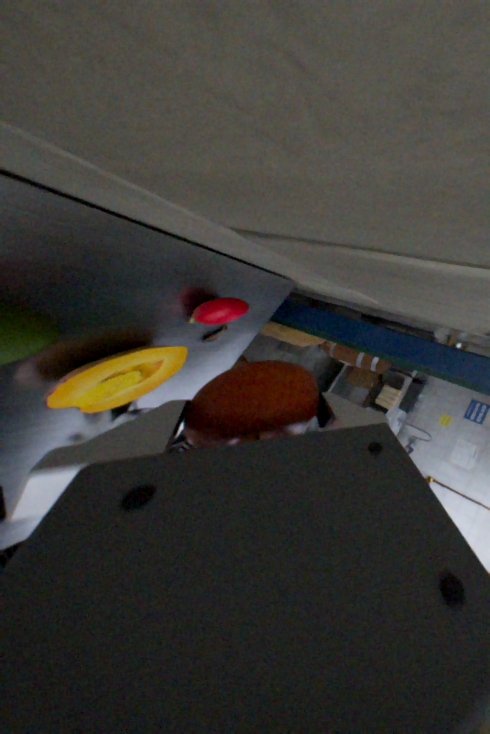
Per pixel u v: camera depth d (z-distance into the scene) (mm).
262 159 57
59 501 56
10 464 214
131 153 74
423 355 513
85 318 214
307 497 73
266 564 55
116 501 59
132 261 225
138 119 54
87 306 212
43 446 228
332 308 1759
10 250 167
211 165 67
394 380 2826
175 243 247
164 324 271
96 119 59
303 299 1730
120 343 244
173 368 266
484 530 2072
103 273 212
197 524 59
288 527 64
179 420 102
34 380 204
